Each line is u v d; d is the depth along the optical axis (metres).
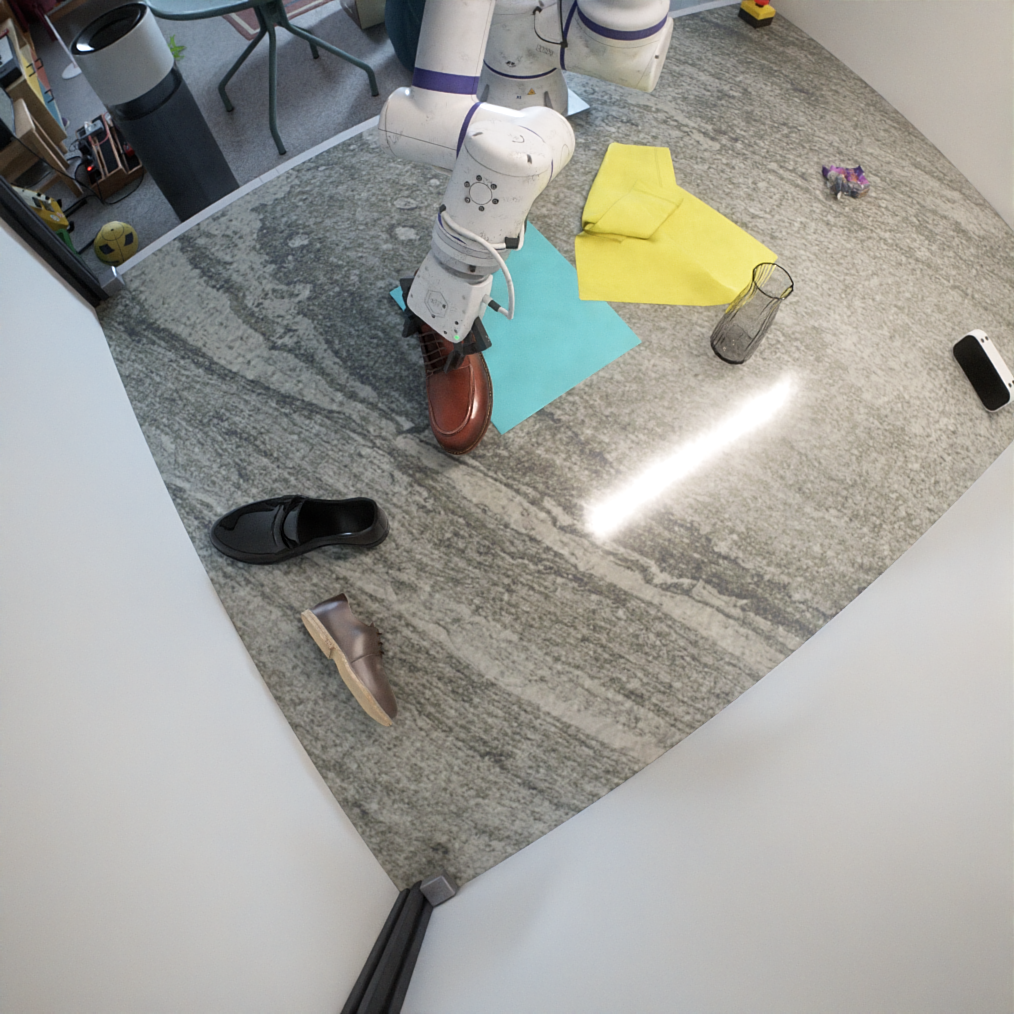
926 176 1.128
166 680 0.614
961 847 0.267
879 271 1.058
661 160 1.110
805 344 1.018
